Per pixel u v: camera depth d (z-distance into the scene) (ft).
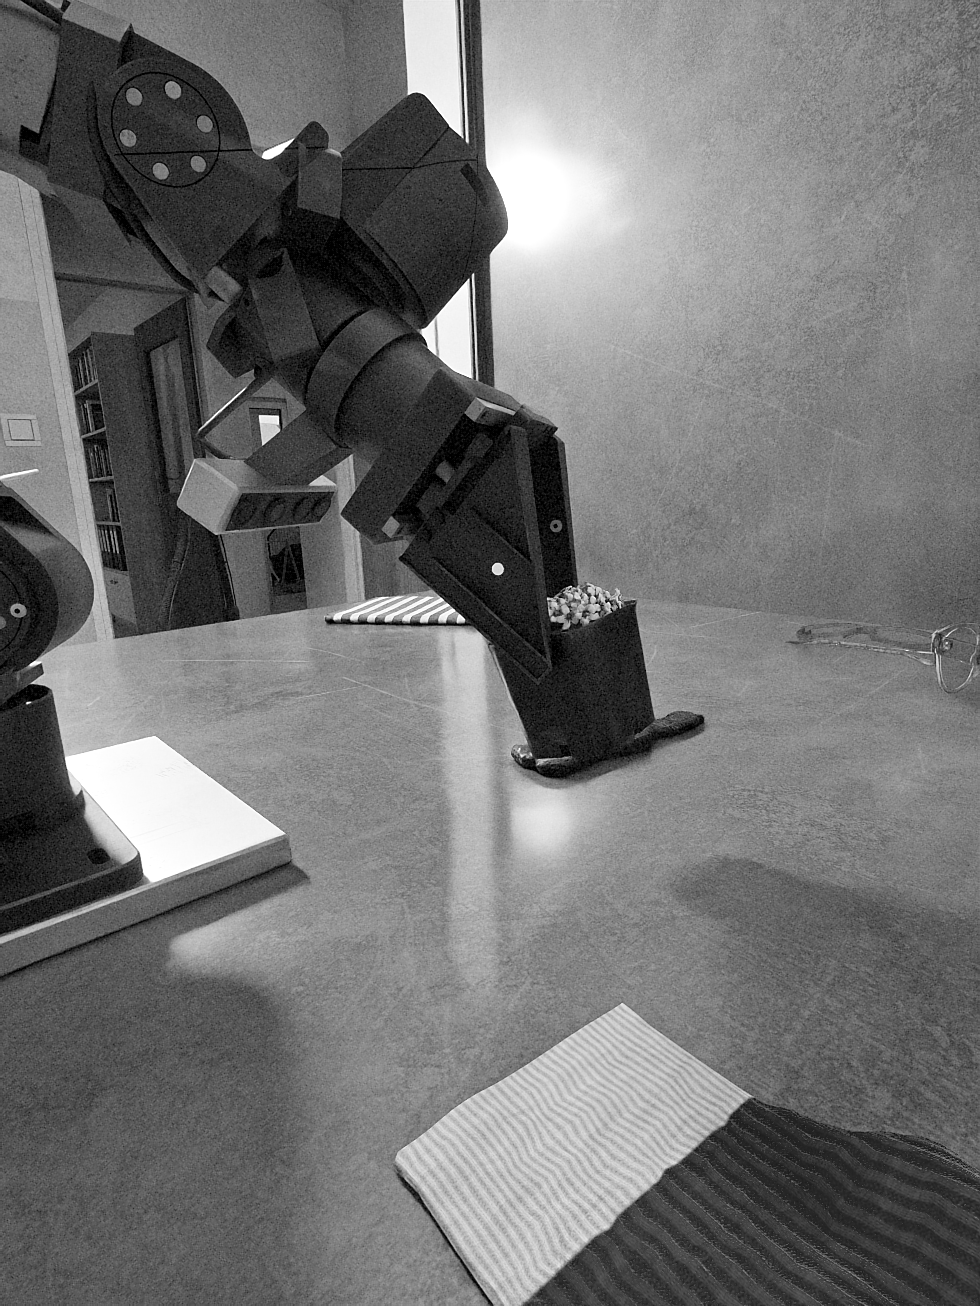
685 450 3.049
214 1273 0.515
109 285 11.605
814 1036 0.709
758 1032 0.717
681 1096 0.631
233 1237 0.540
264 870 1.051
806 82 2.440
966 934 0.855
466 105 3.542
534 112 3.318
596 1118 0.613
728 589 3.016
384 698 1.920
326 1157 0.602
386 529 0.931
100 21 0.836
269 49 7.144
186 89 0.859
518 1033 0.729
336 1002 0.784
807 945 0.846
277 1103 0.657
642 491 3.253
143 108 0.852
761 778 1.317
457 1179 0.560
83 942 0.899
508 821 1.189
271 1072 0.692
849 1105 0.631
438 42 4.461
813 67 2.416
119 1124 0.642
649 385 3.123
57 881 0.897
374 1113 0.642
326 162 0.922
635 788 1.296
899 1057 0.680
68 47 0.825
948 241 2.223
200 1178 0.588
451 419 0.873
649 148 2.919
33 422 6.339
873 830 1.110
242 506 1.029
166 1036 0.744
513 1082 0.652
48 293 6.271
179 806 1.179
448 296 1.075
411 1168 0.573
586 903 0.949
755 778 1.318
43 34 0.833
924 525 2.417
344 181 0.952
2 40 0.826
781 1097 0.642
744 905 0.930
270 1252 0.528
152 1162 0.604
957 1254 0.473
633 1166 0.569
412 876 1.032
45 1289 0.509
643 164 2.952
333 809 1.261
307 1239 0.536
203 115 0.871
